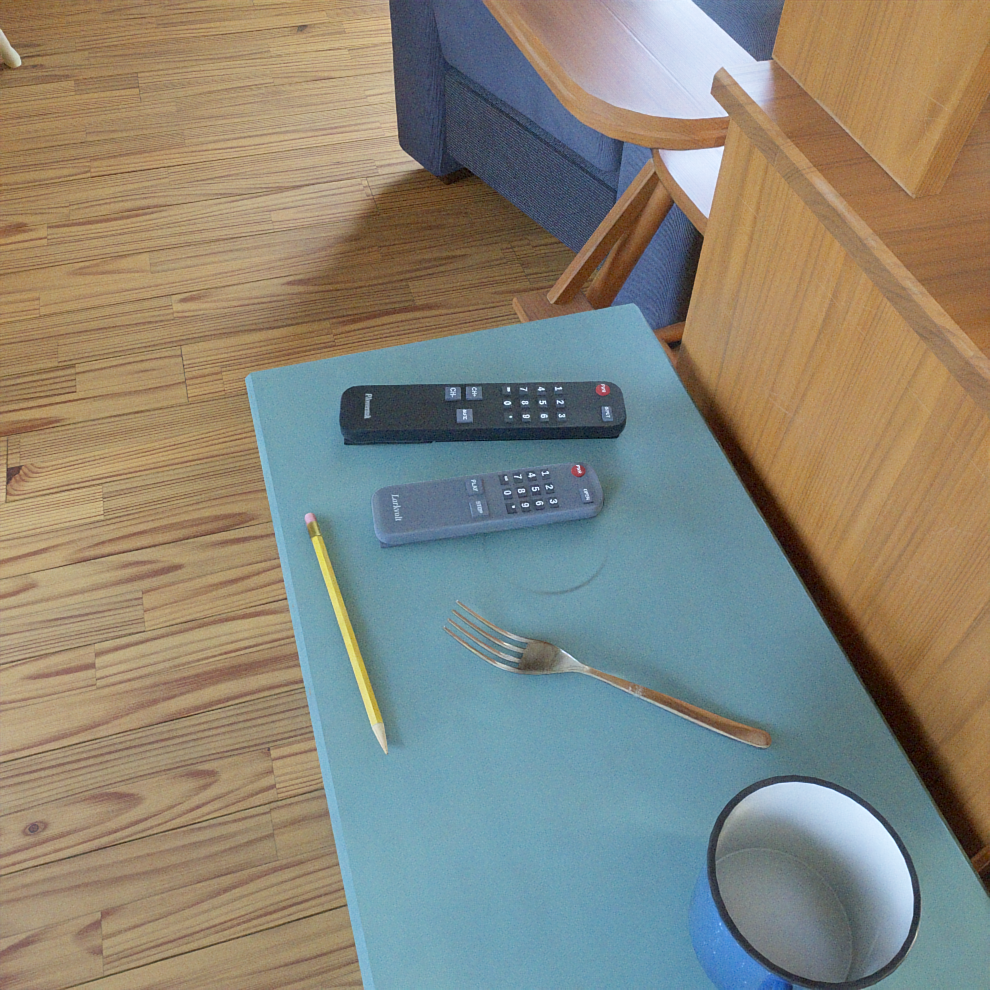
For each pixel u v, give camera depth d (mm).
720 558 626
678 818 515
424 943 472
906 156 503
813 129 549
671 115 718
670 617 596
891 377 522
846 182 515
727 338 697
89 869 1110
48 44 2360
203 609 1338
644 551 628
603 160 1502
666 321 1571
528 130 1656
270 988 1036
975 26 440
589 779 528
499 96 1645
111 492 1466
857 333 543
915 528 529
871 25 508
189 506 1453
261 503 1460
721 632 590
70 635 1306
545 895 488
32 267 1806
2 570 1370
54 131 2109
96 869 1110
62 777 1179
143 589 1356
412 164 2062
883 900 444
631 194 1156
